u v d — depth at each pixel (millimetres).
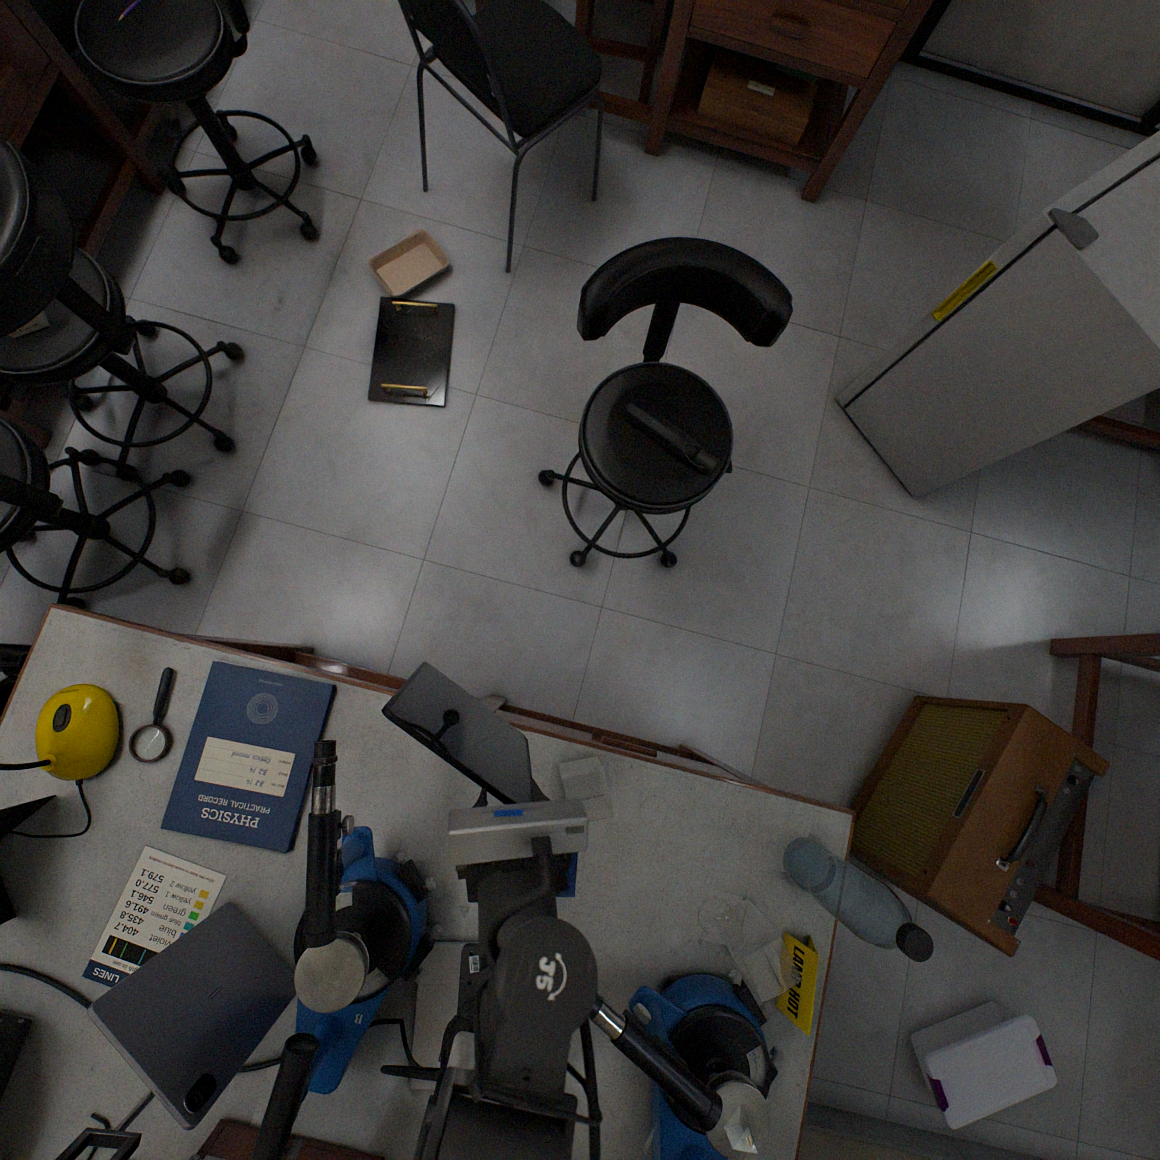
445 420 1903
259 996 755
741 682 1839
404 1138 813
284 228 1968
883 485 1985
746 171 2146
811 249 2114
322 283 1947
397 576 1809
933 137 2236
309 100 2054
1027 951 1773
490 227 2029
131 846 845
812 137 1997
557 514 1881
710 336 2026
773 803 925
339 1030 760
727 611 1872
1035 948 1776
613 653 1822
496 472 1888
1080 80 2215
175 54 1429
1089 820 1853
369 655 1764
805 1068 866
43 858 834
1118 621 1971
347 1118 811
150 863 842
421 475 1867
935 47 2231
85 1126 786
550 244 2036
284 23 2097
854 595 1914
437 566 1824
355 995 682
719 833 911
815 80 2031
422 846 875
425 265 1986
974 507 2000
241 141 2008
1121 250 1179
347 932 712
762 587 1894
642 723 1794
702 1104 646
